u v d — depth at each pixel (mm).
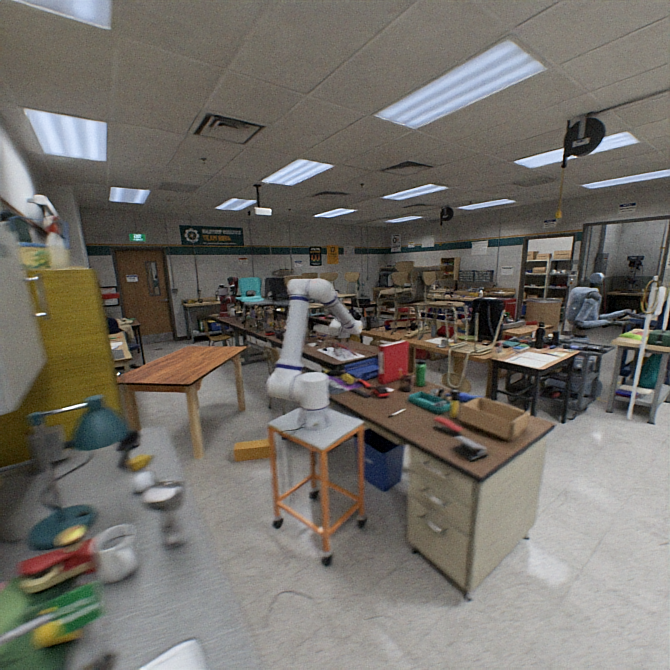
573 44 1894
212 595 708
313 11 1602
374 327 4690
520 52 1956
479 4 1577
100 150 3313
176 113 2601
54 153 3342
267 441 2840
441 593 1589
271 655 1351
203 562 790
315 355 3265
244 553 1851
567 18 1685
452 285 9088
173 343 7370
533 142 3468
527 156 3913
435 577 1672
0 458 1266
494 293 7540
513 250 7606
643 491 2233
